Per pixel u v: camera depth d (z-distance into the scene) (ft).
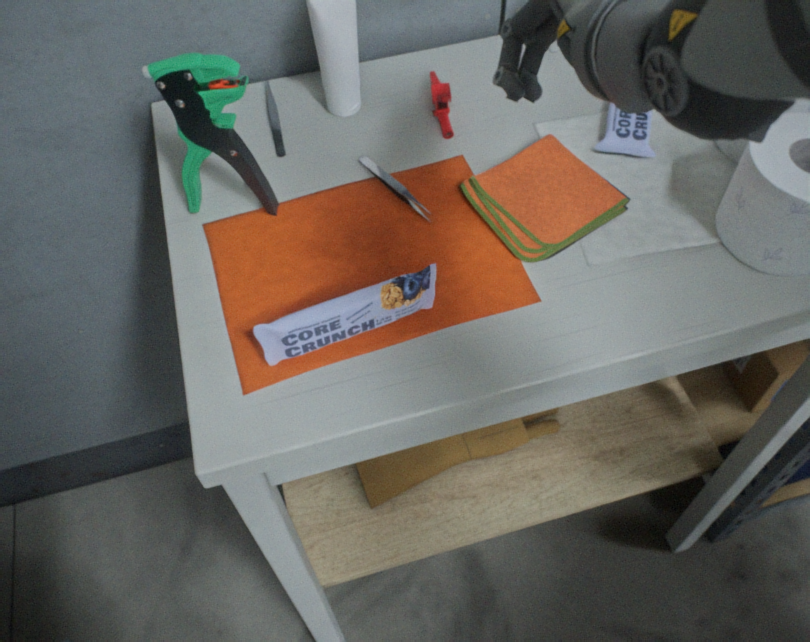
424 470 3.765
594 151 2.543
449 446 3.812
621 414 4.019
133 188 3.057
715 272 2.243
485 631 4.331
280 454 1.942
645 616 4.364
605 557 4.563
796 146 2.132
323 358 2.088
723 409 4.757
